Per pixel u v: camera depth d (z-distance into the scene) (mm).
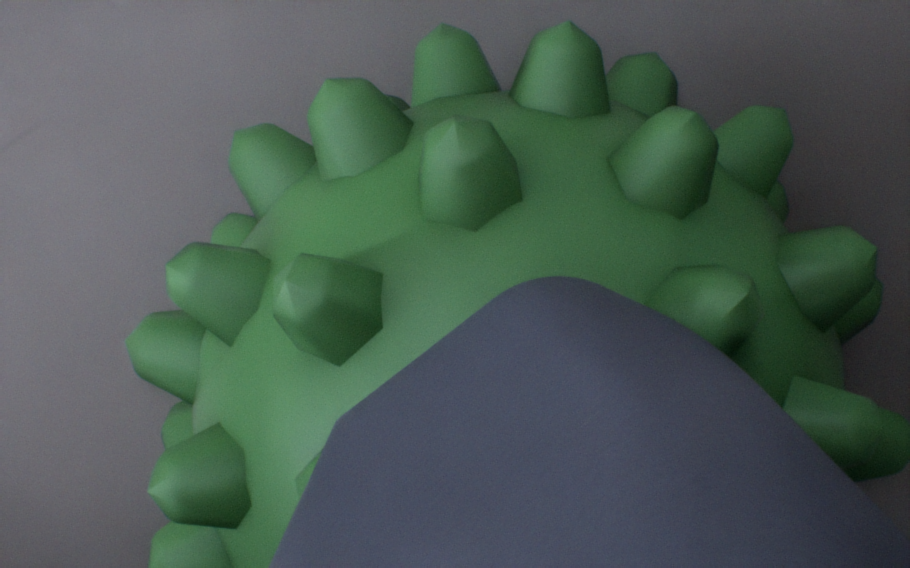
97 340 180
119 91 173
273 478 123
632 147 122
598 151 125
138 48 172
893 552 53
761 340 122
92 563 187
